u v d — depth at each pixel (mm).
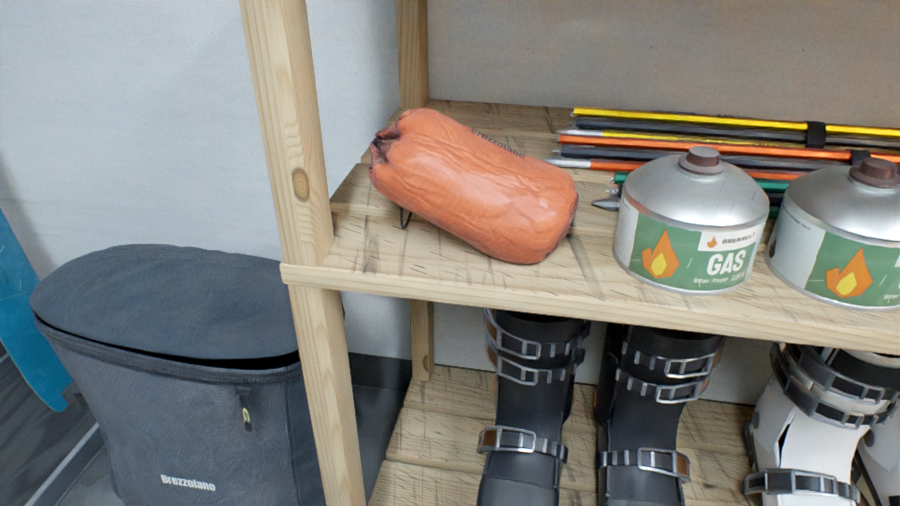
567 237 529
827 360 683
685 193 441
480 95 812
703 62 739
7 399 1096
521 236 466
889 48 693
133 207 1022
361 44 806
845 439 722
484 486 780
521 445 771
